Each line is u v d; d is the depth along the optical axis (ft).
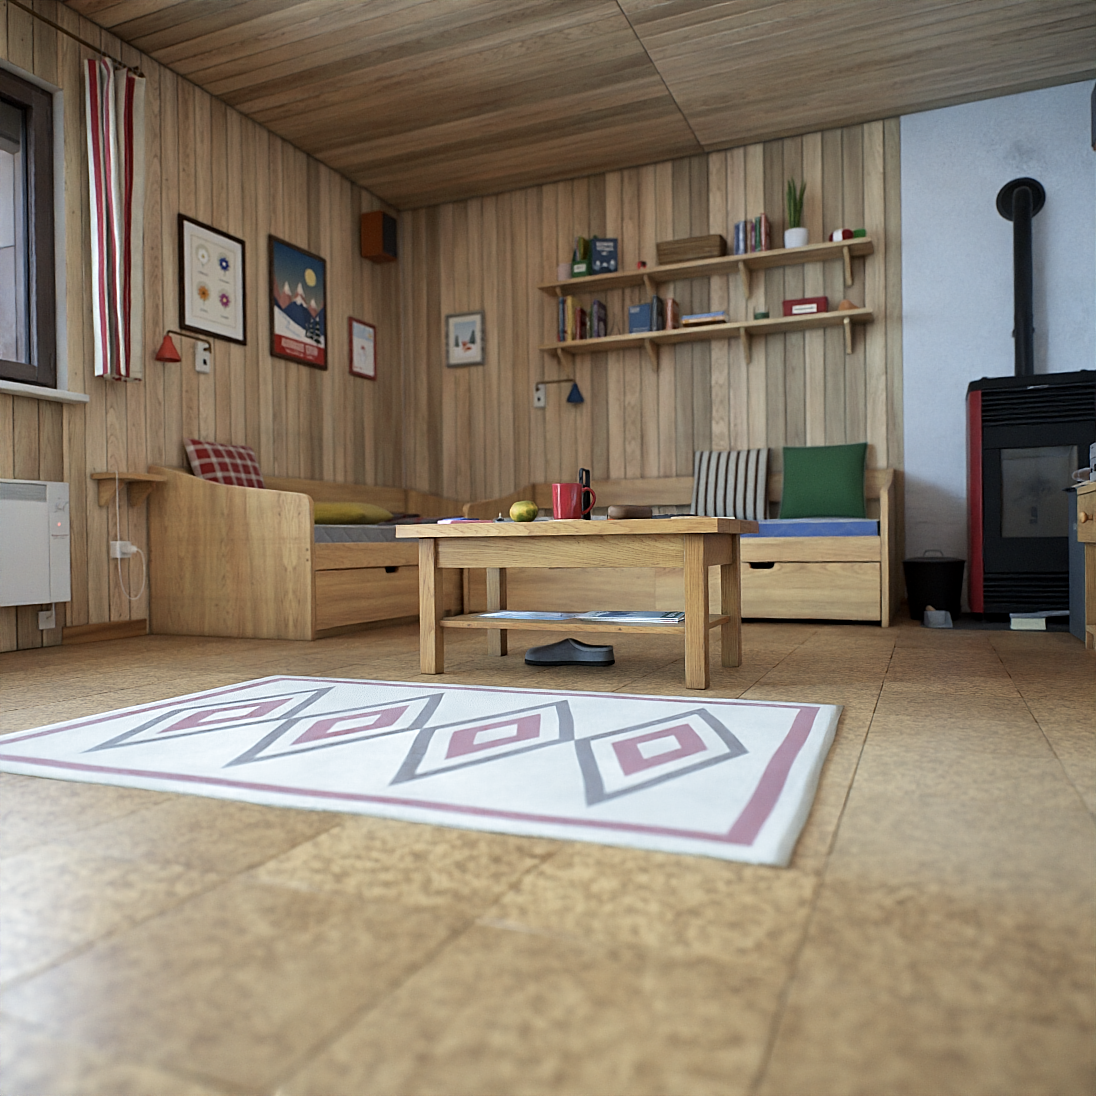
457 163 15.824
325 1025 2.198
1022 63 12.705
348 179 16.452
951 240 13.961
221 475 12.661
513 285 17.059
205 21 11.436
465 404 17.509
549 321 16.763
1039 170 13.460
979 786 4.228
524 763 4.713
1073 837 3.498
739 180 15.295
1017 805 3.921
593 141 15.024
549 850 3.428
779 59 12.528
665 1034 2.139
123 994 2.362
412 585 13.218
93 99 11.005
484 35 11.840
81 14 11.285
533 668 8.390
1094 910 2.811
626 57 12.424
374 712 6.199
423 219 17.851
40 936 2.722
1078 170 13.253
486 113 13.997
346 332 16.338
